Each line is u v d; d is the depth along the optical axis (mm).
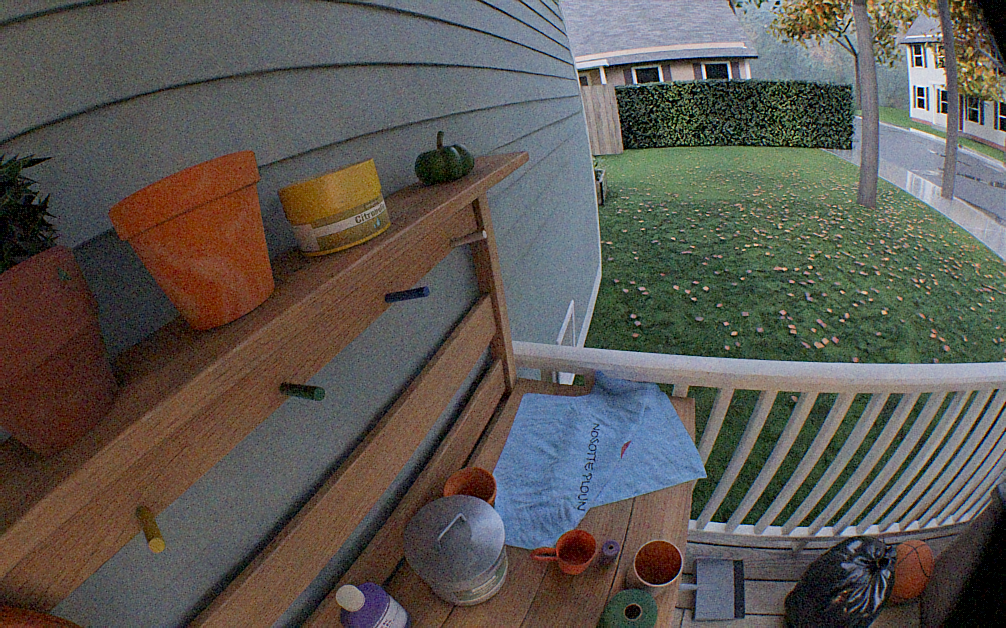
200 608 286
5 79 147
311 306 255
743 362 614
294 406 433
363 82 512
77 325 149
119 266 264
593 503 554
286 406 423
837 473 475
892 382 324
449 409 749
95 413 157
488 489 611
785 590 524
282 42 381
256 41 352
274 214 403
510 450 736
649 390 737
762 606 535
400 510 563
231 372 203
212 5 300
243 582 308
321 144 447
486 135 873
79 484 120
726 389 642
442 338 720
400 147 594
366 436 506
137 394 181
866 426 397
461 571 395
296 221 334
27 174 184
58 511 106
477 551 416
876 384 357
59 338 134
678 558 352
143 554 250
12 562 75
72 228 221
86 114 222
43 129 191
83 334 155
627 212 4124
